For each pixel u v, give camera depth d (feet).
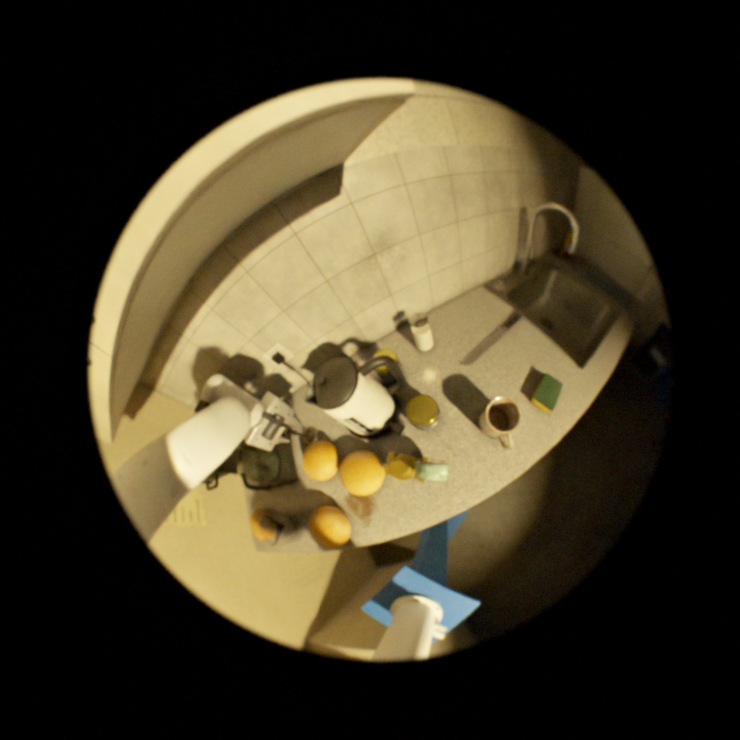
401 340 1.995
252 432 1.056
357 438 1.575
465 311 1.885
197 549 0.564
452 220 1.226
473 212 1.185
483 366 1.486
